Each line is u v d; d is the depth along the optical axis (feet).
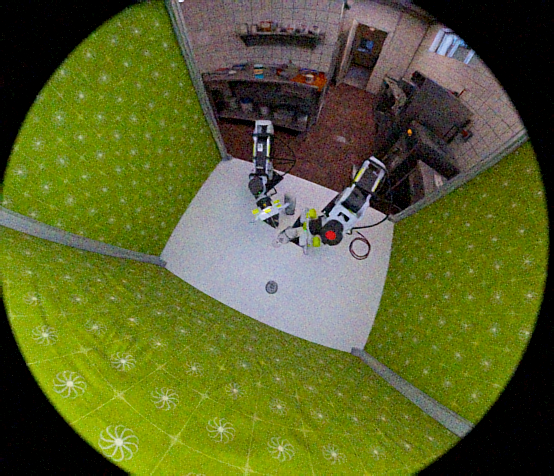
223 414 0.448
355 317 2.237
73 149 0.600
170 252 2.614
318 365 1.362
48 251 0.486
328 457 0.256
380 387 0.995
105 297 0.749
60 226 0.709
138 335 0.680
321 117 7.470
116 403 0.206
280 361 1.238
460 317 0.767
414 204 2.069
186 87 1.433
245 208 2.868
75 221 0.887
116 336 0.536
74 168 0.695
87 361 0.261
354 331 2.162
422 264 1.646
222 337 1.280
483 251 0.716
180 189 2.493
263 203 2.011
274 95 6.298
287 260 2.560
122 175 1.324
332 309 2.297
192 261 2.562
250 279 2.468
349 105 8.270
